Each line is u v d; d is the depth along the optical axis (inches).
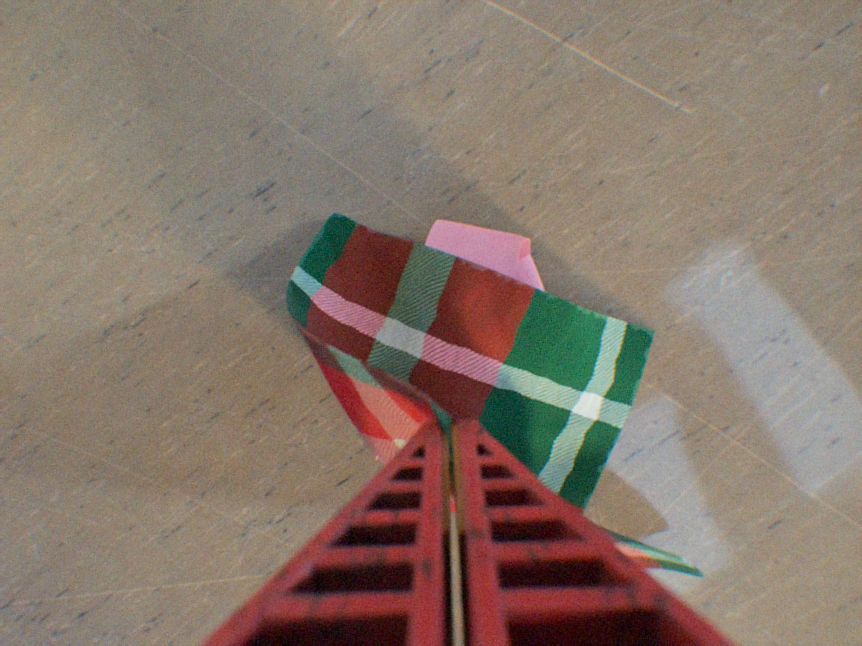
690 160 8.74
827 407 8.60
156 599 10.11
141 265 9.96
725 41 8.62
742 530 8.81
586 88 8.91
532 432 8.97
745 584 8.82
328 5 9.39
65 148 10.08
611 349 8.75
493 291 8.28
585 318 8.43
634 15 8.78
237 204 9.70
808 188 8.54
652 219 8.84
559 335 8.34
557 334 8.33
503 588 3.04
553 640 2.62
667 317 8.85
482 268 8.28
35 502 10.37
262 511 9.81
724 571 8.86
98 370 10.12
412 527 3.43
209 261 9.79
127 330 10.03
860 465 8.56
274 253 9.64
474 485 3.85
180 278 9.87
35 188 10.18
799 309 8.60
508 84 9.06
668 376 8.88
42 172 10.15
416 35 9.22
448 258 8.37
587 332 8.50
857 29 8.39
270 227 9.64
